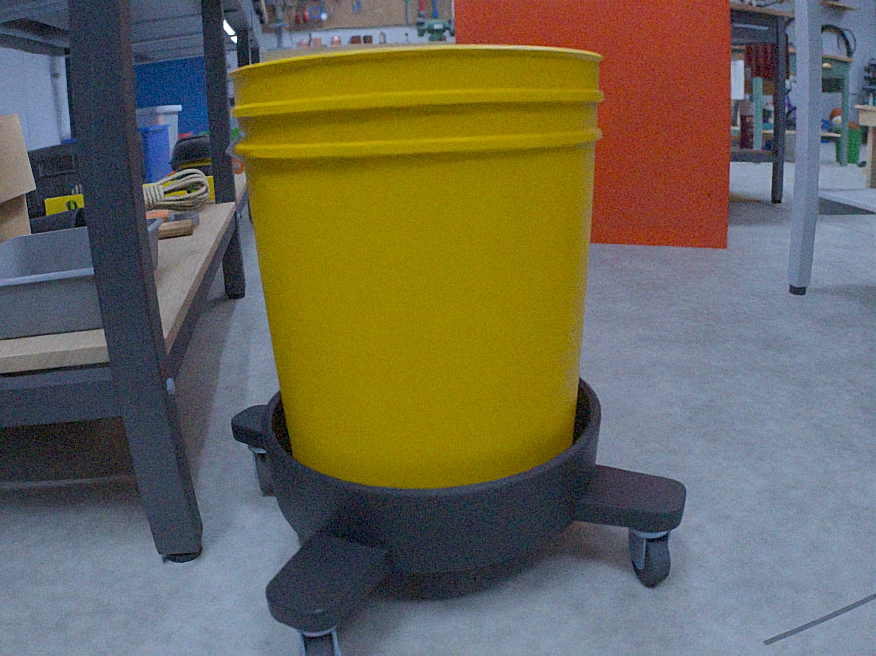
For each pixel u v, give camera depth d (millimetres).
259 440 710
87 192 503
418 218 437
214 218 1239
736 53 4093
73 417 565
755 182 3204
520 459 527
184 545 619
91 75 475
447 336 468
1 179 791
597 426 574
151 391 566
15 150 852
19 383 553
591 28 1701
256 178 488
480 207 440
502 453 516
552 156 454
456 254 448
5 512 696
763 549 598
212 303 1490
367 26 5948
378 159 424
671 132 1738
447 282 454
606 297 1406
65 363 587
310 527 546
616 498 560
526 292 476
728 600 538
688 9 1614
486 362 482
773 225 2124
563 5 1698
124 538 663
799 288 1367
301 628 450
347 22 5899
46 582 582
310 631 449
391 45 5478
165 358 592
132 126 516
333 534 529
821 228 2082
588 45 1719
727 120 1685
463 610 562
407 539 504
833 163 4437
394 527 502
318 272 470
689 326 1216
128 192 511
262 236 507
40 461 816
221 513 714
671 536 638
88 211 508
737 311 1286
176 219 1176
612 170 1816
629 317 1279
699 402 918
